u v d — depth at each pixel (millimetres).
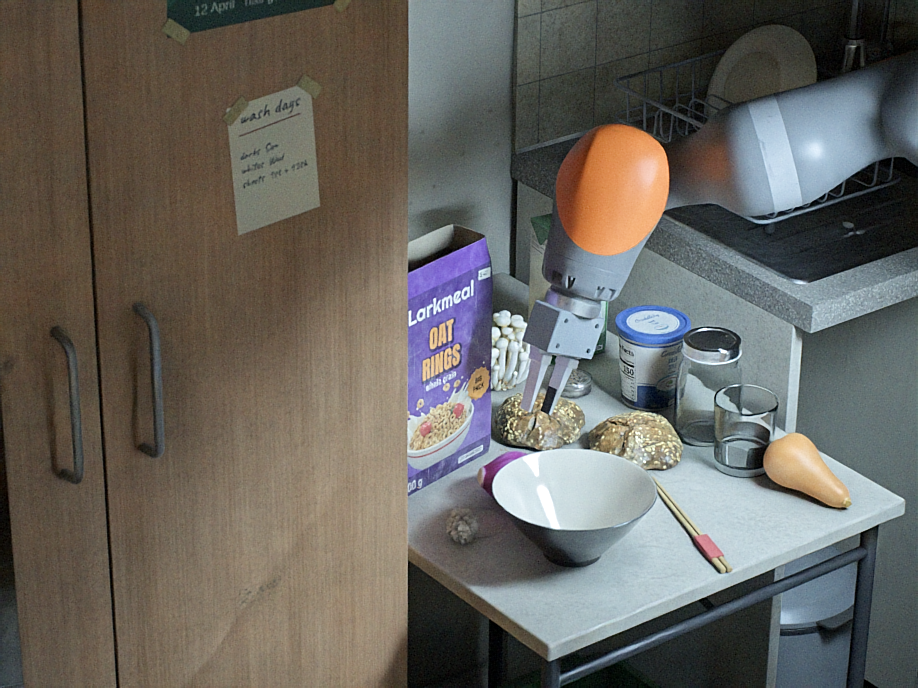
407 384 2909
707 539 3096
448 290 3130
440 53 3581
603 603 2984
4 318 2555
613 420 3289
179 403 2725
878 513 3177
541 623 2946
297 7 2630
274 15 2617
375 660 3037
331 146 2722
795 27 3967
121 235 2603
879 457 3751
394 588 3013
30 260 2548
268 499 2848
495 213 3750
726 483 3232
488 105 3668
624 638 3812
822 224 3517
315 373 2822
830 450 3834
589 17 3708
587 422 3368
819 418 3836
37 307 2574
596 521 3102
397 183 2794
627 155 3066
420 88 3583
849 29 3905
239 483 2814
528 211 3728
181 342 2697
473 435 3258
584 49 3724
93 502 2704
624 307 3605
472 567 3050
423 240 3168
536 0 3637
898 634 3818
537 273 3478
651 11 3776
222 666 2896
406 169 2795
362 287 2818
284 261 2740
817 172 3064
